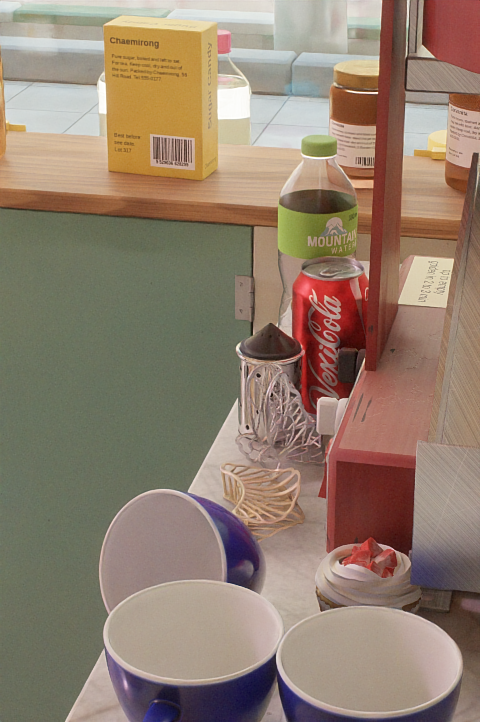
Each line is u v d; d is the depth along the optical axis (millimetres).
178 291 1732
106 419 1814
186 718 846
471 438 973
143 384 1786
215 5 6824
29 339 1795
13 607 1945
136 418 1804
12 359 1810
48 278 1760
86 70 5571
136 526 1015
